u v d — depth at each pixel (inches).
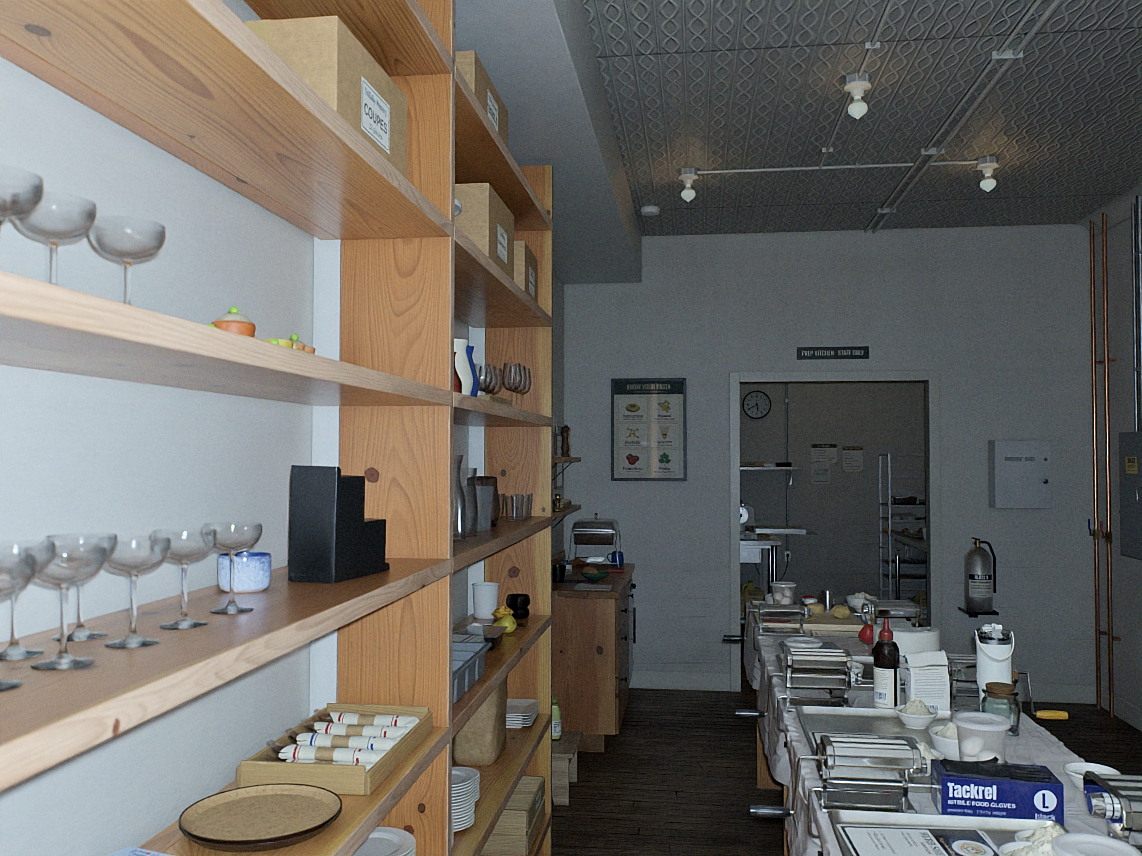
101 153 62.27
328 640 95.24
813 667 111.60
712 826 171.94
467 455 161.59
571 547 278.15
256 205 84.19
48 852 57.06
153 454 68.13
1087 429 260.48
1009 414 263.25
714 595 272.36
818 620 169.33
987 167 204.17
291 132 64.16
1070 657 259.37
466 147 117.88
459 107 104.36
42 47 50.90
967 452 264.42
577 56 127.60
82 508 60.25
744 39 146.63
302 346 68.92
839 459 425.71
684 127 185.88
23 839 54.95
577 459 246.49
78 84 55.99
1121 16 138.90
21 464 54.82
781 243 272.74
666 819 175.20
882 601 163.06
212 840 63.33
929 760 88.60
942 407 265.64
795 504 427.66
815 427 427.49
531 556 159.94
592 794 188.05
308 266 95.45
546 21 110.80
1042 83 163.80
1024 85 164.69
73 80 55.40
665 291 276.70
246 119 61.70
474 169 126.93
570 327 280.06
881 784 85.30
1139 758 211.36
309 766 75.02
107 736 39.19
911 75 160.40
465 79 109.19
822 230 270.44
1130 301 238.34
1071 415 261.13
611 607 215.43
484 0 105.72
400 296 95.21
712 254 275.23
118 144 64.10
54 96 57.73
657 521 275.09
